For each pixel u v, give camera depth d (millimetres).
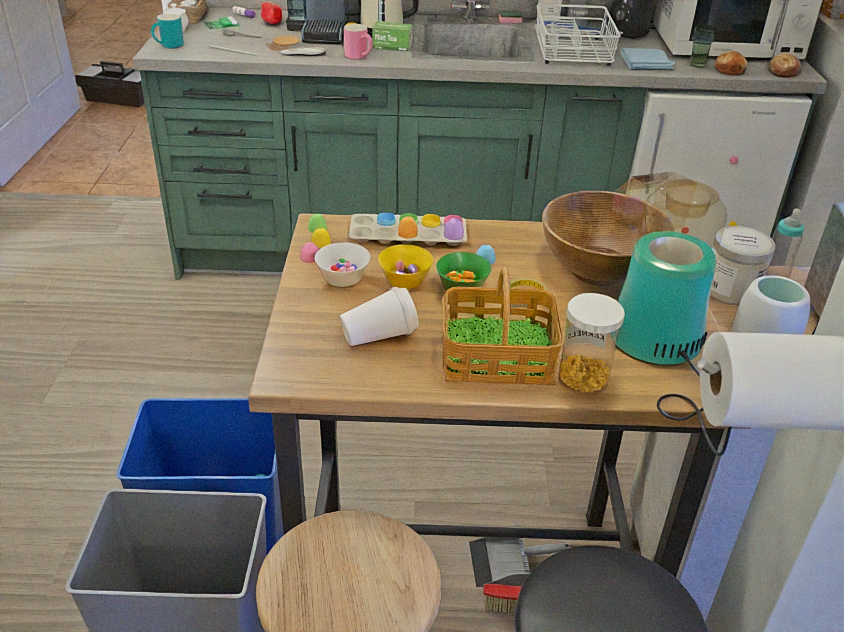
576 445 2664
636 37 3090
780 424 970
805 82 2786
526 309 1551
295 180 3082
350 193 3118
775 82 2789
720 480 1699
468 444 2655
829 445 1214
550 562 1451
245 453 2275
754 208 3067
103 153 4247
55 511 2394
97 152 4255
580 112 2915
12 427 2660
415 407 1409
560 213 1764
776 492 1387
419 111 2917
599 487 2309
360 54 2827
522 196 3101
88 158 4198
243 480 1968
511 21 3194
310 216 1893
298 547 1463
